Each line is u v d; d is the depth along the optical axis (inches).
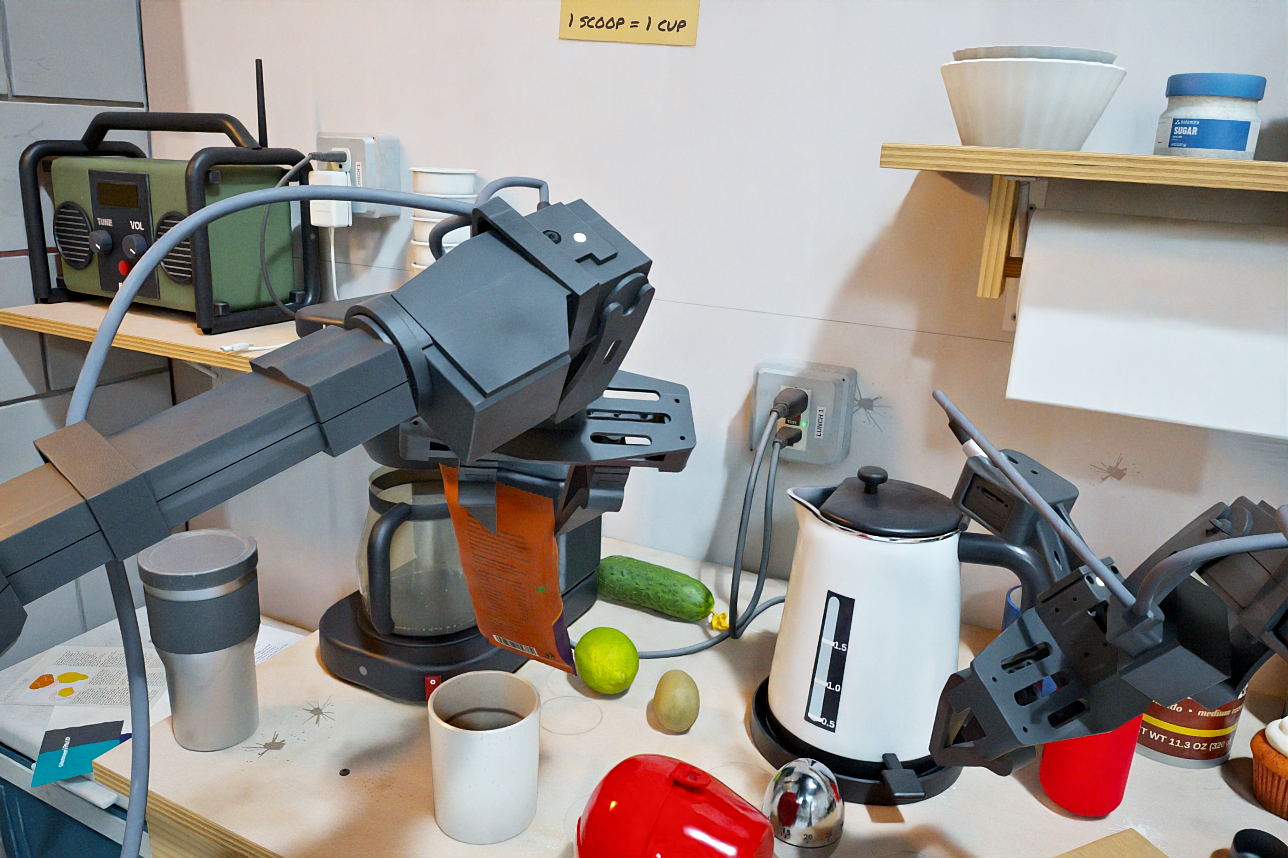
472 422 12.47
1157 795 28.72
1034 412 36.23
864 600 27.17
